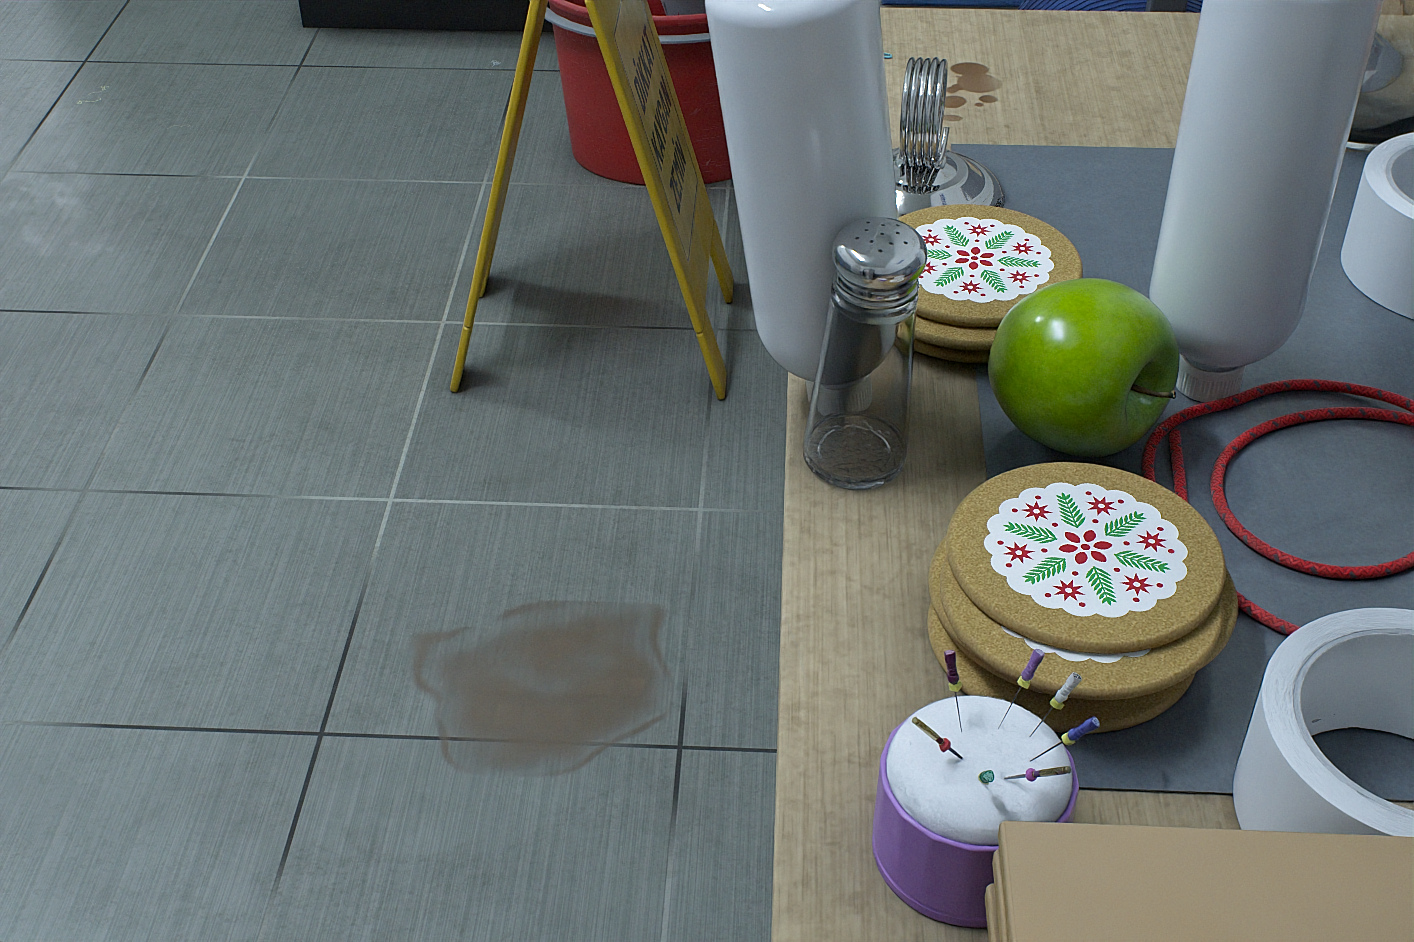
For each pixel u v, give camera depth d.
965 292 0.785
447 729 1.682
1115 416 0.687
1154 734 0.612
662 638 1.775
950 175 0.878
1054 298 0.694
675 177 2.010
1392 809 0.525
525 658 1.754
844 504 0.710
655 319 2.212
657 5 2.538
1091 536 0.633
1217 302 0.705
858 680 0.635
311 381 2.116
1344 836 0.504
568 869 1.554
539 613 1.804
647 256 2.326
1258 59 0.640
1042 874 0.495
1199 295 0.708
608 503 1.938
